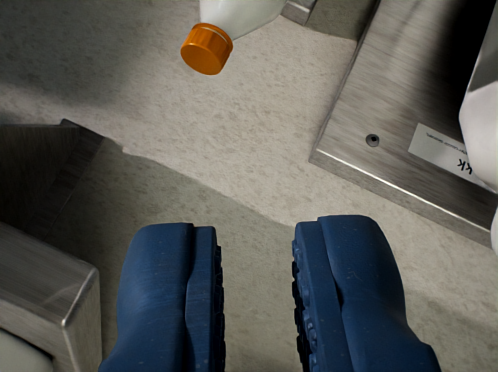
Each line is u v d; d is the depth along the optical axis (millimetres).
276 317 512
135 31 582
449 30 613
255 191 548
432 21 614
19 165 418
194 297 90
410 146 560
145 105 558
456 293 547
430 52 600
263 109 577
